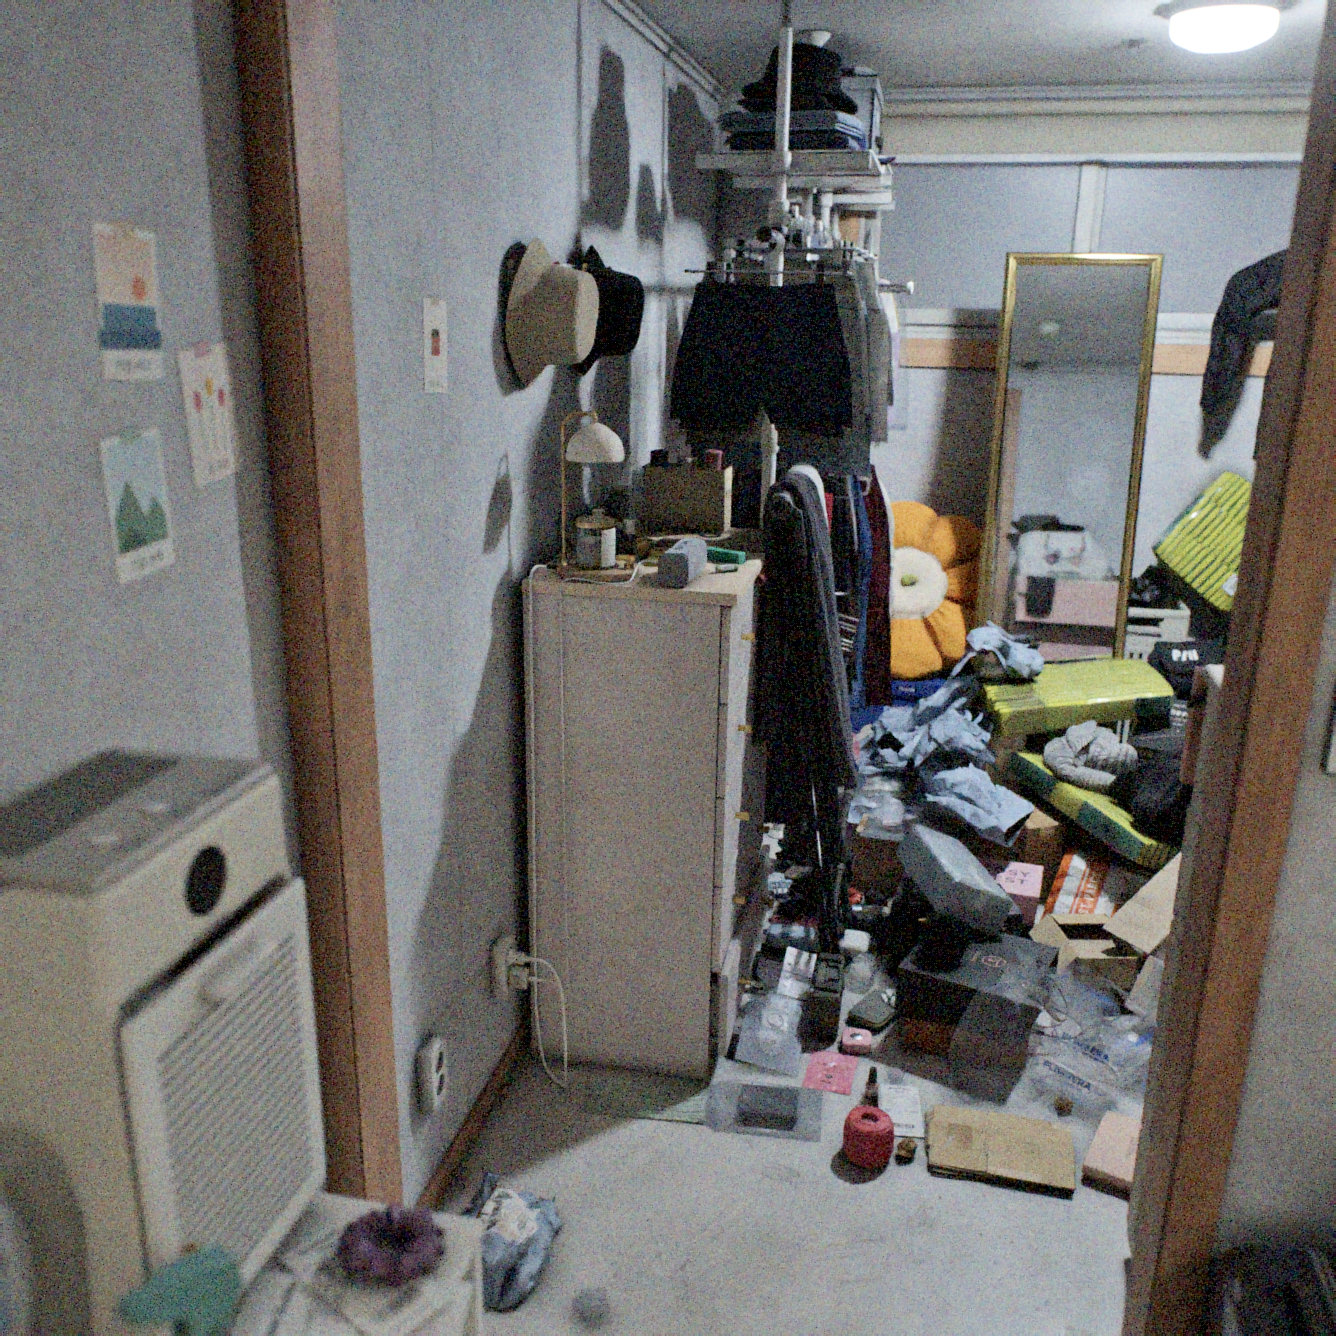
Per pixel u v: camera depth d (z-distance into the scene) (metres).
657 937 2.630
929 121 4.115
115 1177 0.984
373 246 1.780
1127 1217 2.232
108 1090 0.959
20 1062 0.972
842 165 2.809
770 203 2.831
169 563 1.355
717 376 2.777
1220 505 4.200
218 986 1.032
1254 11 2.817
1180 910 1.987
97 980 0.932
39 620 1.163
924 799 3.440
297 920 1.181
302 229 1.463
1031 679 3.850
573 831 2.599
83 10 1.158
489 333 2.263
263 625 1.561
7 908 0.932
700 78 3.857
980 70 3.776
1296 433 1.292
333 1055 1.788
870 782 3.719
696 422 2.832
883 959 3.211
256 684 1.555
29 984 0.947
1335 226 1.231
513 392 2.416
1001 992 2.703
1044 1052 2.827
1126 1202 2.361
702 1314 2.087
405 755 2.033
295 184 1.446
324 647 1.606
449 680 2.199
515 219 2.352
